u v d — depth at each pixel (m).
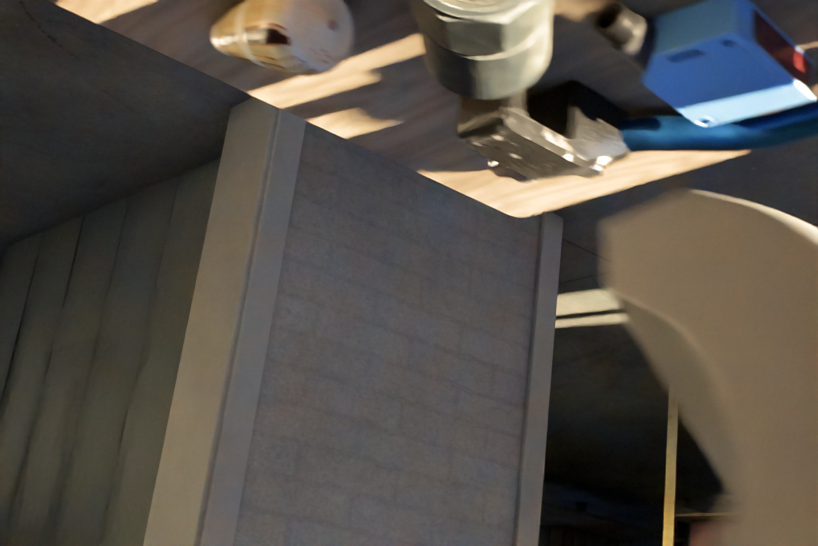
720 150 0.427
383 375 2.110
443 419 2.184
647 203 2.401
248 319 1.926
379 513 2.039
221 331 1.940
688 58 0.373
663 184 2.305
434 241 2.264
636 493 5.664
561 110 0.422
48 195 2.739
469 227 2.337
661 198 2.369
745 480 0.092
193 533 1.795
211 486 1.820
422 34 0.350
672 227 0.141
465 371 2.248
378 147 0.496
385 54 0.421
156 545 1.867
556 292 2.454
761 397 0.099
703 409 0.131
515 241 2.420
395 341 2.145
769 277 0.115
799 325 0.105
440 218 2.288
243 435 1.874
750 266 0.119
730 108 0.400
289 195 2.036
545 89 0.432
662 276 0.129
